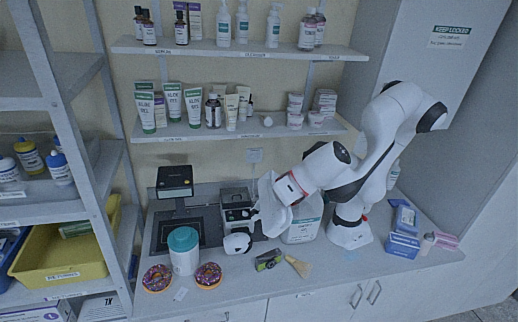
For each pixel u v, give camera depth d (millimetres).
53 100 597
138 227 1472
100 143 1095
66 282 960
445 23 964
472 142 1193
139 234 1502
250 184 1470
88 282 982
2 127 1039
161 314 914
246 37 984
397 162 1524
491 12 983
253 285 1026
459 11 951
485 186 1152
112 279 955
